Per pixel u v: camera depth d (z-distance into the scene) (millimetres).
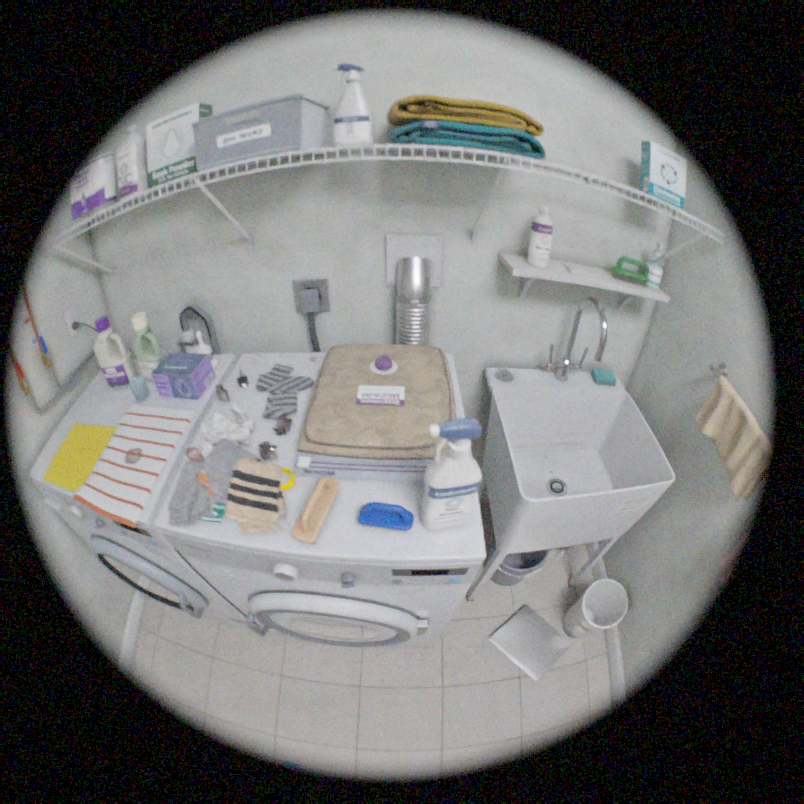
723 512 618
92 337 1040
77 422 832
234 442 774
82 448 742
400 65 641
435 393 861
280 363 1068
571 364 1171
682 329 896
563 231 945
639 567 1028
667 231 863
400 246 1014
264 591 794
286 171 865
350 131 623
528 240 980
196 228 959
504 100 693
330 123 772
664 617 750
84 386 1007
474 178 872
